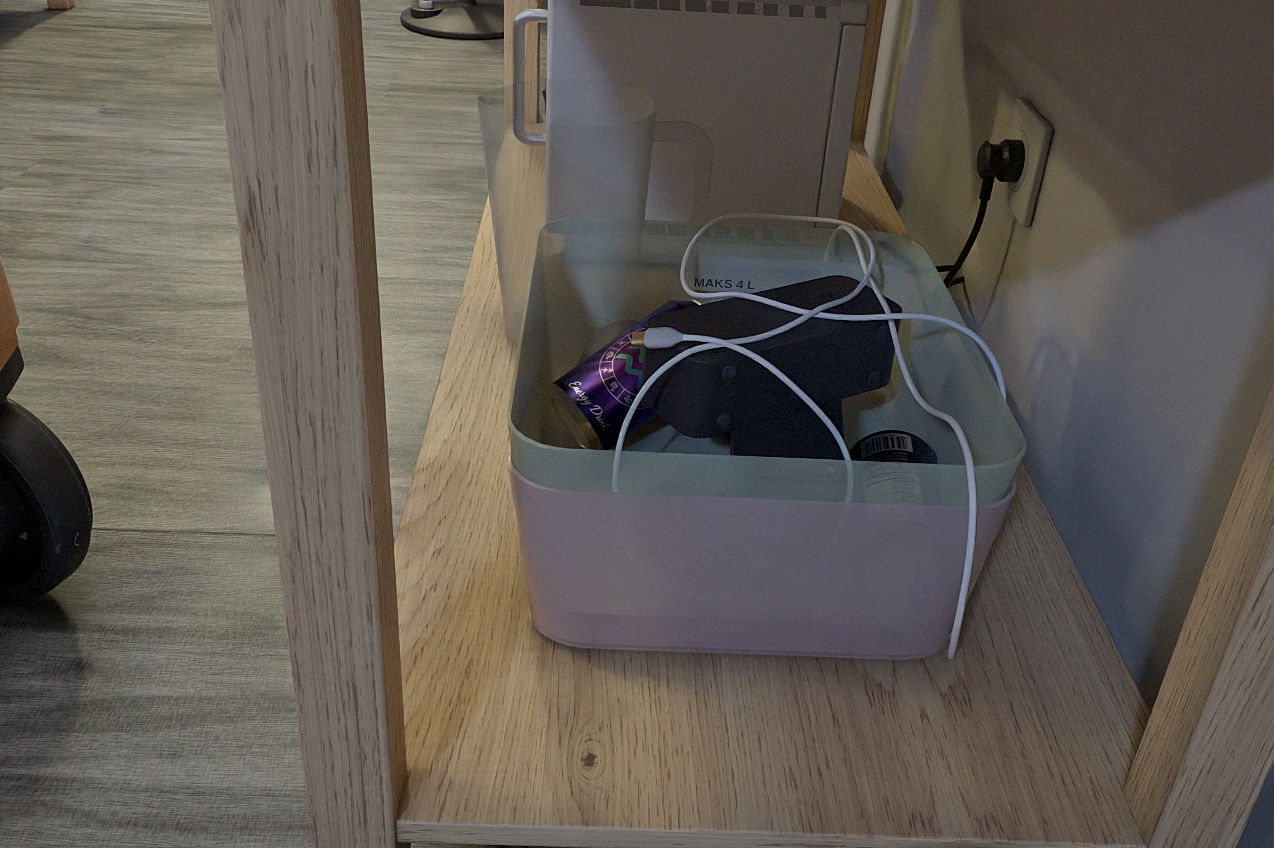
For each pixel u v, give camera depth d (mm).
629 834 617
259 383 478
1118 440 835
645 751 659
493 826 613
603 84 1104
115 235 1682
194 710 940
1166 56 791
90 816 851
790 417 801
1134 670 797
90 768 887
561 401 820
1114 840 627
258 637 1013
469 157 2031
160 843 835
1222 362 702
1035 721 696
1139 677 790
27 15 2615
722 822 621
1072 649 750
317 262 451
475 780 636
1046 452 966
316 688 559
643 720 679
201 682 966
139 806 861
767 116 1121
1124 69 854
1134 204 827
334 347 469
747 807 631
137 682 962
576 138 1130
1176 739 598
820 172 1149
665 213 1168
